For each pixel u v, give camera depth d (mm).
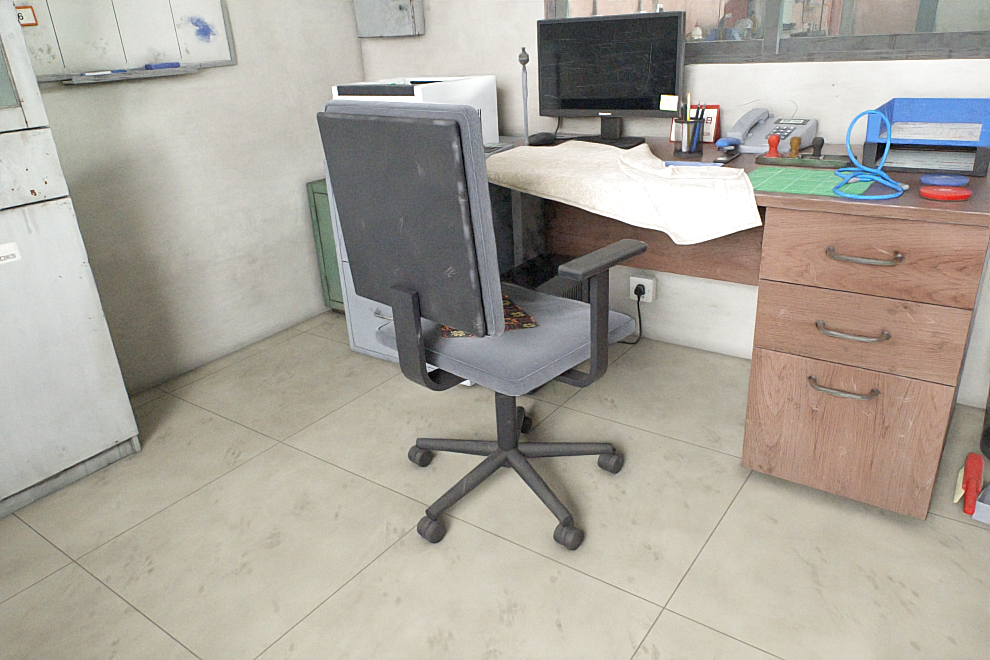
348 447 2047
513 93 2603
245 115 2579
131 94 2240
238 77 2528
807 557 1534
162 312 2463
